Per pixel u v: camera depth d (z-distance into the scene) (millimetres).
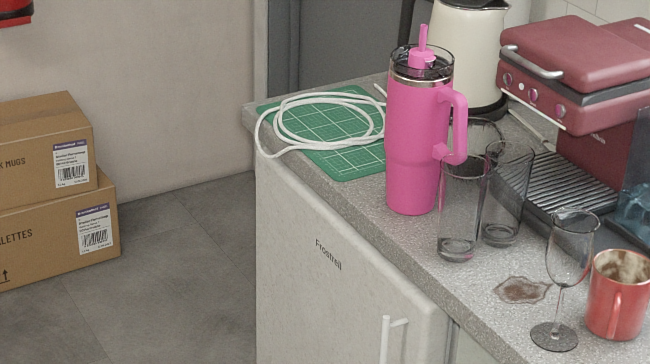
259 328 2164
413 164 1611
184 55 3245
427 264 1559
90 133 2889
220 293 2993
